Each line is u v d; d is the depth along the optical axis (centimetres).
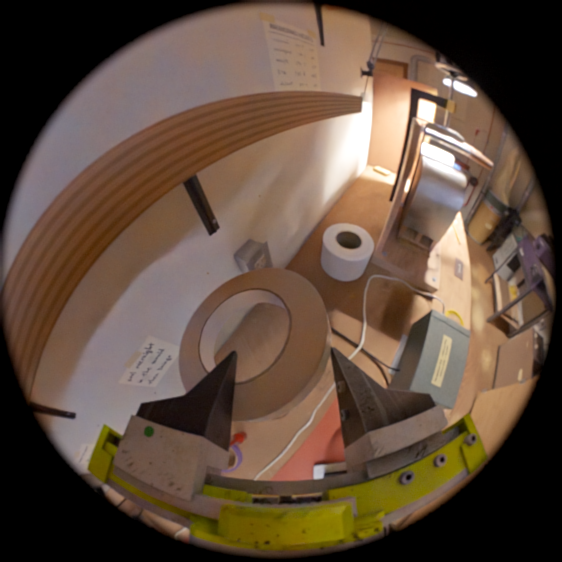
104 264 15.6
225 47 9.9
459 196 29.9
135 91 7.8
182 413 5.5
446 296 44.3
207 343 14.0
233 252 36.7
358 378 7.4
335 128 46.0
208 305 15.9
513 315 71.7
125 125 9.8
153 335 26.7
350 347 42.6
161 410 5.4
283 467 27.3
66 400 10.6
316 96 5.9
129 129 10.6
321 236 65.5
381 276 52.1
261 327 49.2
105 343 18.2
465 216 172.5
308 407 35.9
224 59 11.7
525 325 52.3
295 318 11.6
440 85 62.0
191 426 5.0
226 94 16.6
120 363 21.4
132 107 9.0
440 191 33.3
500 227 115.6
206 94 14.6
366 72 36.4
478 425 41.6
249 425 34.6
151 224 19.5
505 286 89.7
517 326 63.9
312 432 32.0
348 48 23.4
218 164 23.5
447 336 28.4
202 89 13.6
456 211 32.6
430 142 140.2
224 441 6.2
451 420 66.3
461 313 39.7
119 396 21.9
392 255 52.3
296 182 43.8
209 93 14.8
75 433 10.2
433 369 25.6
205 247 29.8
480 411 48.9
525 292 48.0
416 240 51.1
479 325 100.1
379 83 50.1
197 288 32.3
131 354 23.2
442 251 54.3
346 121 49.7
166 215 20.9
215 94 15.5
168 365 32.6
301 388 8.4
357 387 6.8
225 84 15.2
